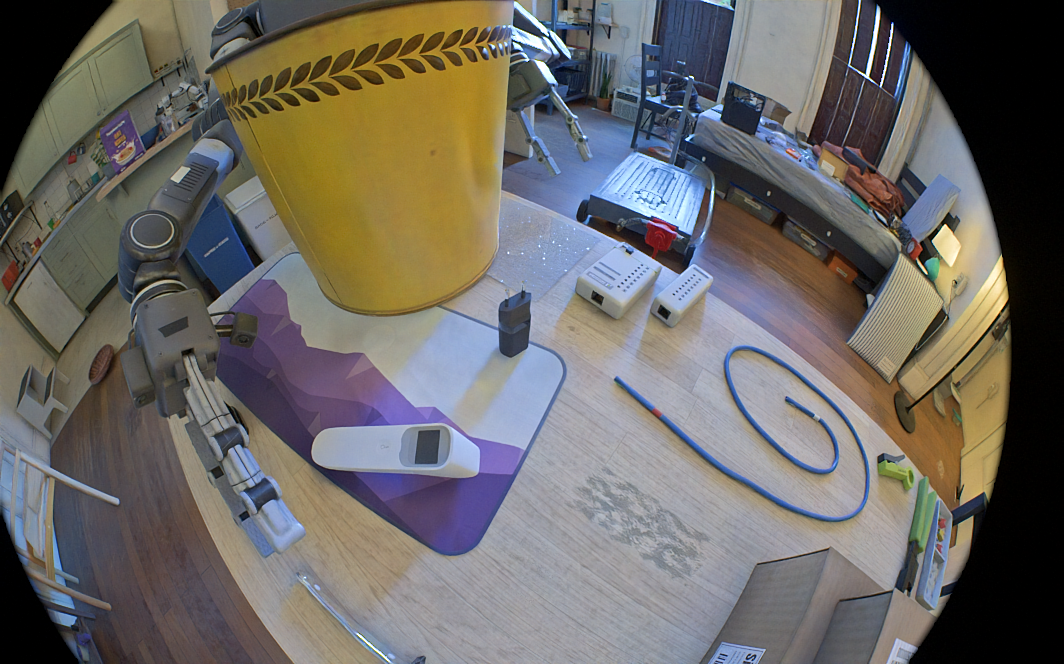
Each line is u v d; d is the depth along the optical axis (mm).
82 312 1512
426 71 181
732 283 1460
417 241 305
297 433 302
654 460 282
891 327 953
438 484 277
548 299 393
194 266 1514
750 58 1774
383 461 252
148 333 154
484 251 387
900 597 55
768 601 158
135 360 158
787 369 328
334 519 257
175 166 1099
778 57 1551
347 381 335
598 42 2694
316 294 410
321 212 257
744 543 226
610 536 247
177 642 547
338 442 271
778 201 1587
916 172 968
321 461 264
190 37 1055
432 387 330
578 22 2615
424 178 255
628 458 285
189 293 191
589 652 192
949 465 649
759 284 1463
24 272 732
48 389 909
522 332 323
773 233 1763
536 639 202
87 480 833
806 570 142
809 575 135
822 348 1219
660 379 329
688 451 284
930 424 851
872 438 257
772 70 1701
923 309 756
